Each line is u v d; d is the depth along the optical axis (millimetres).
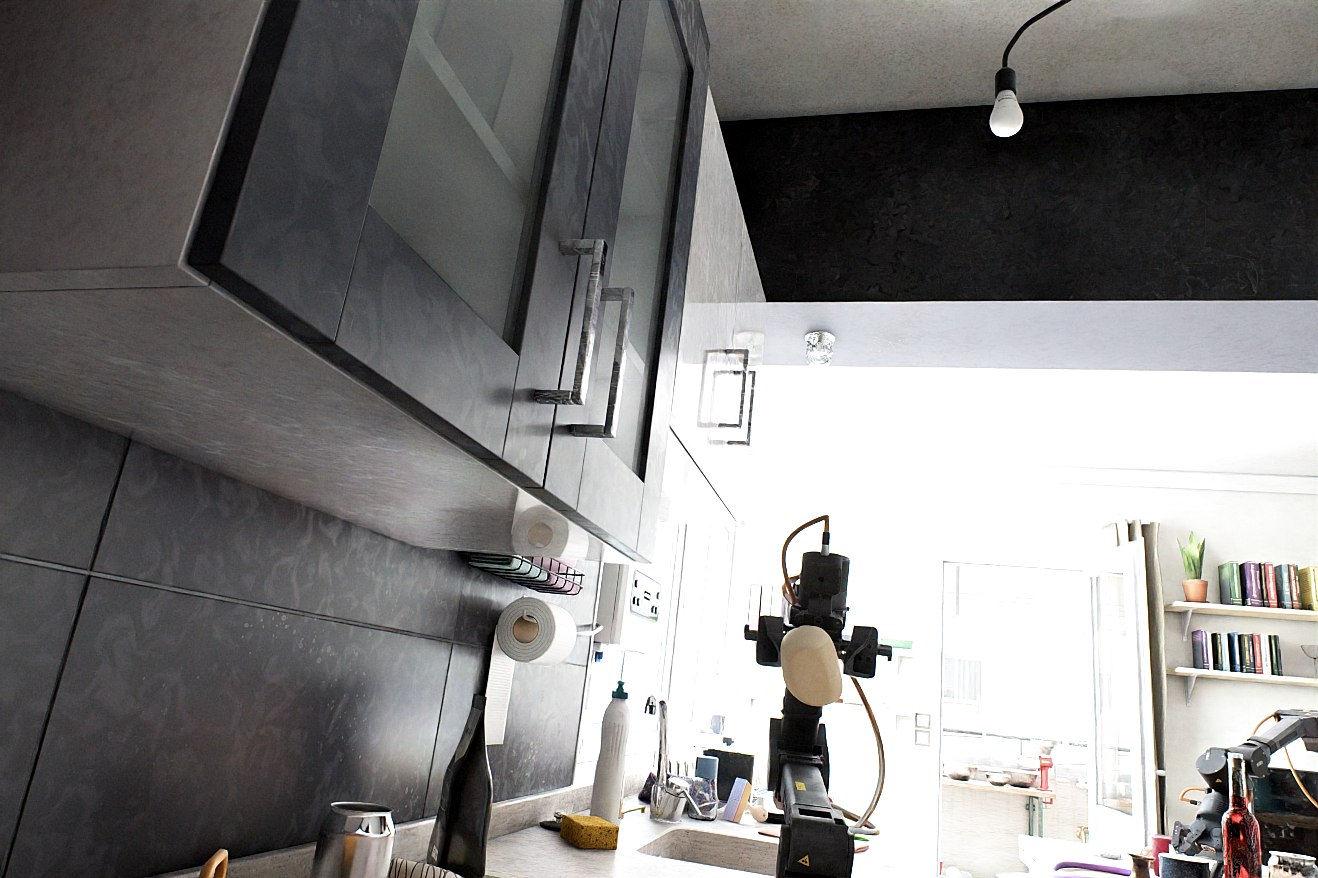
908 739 4551
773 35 1926
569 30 712
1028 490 4799
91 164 378
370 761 1008
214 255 342
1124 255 1857
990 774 5505
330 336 409
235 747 792
